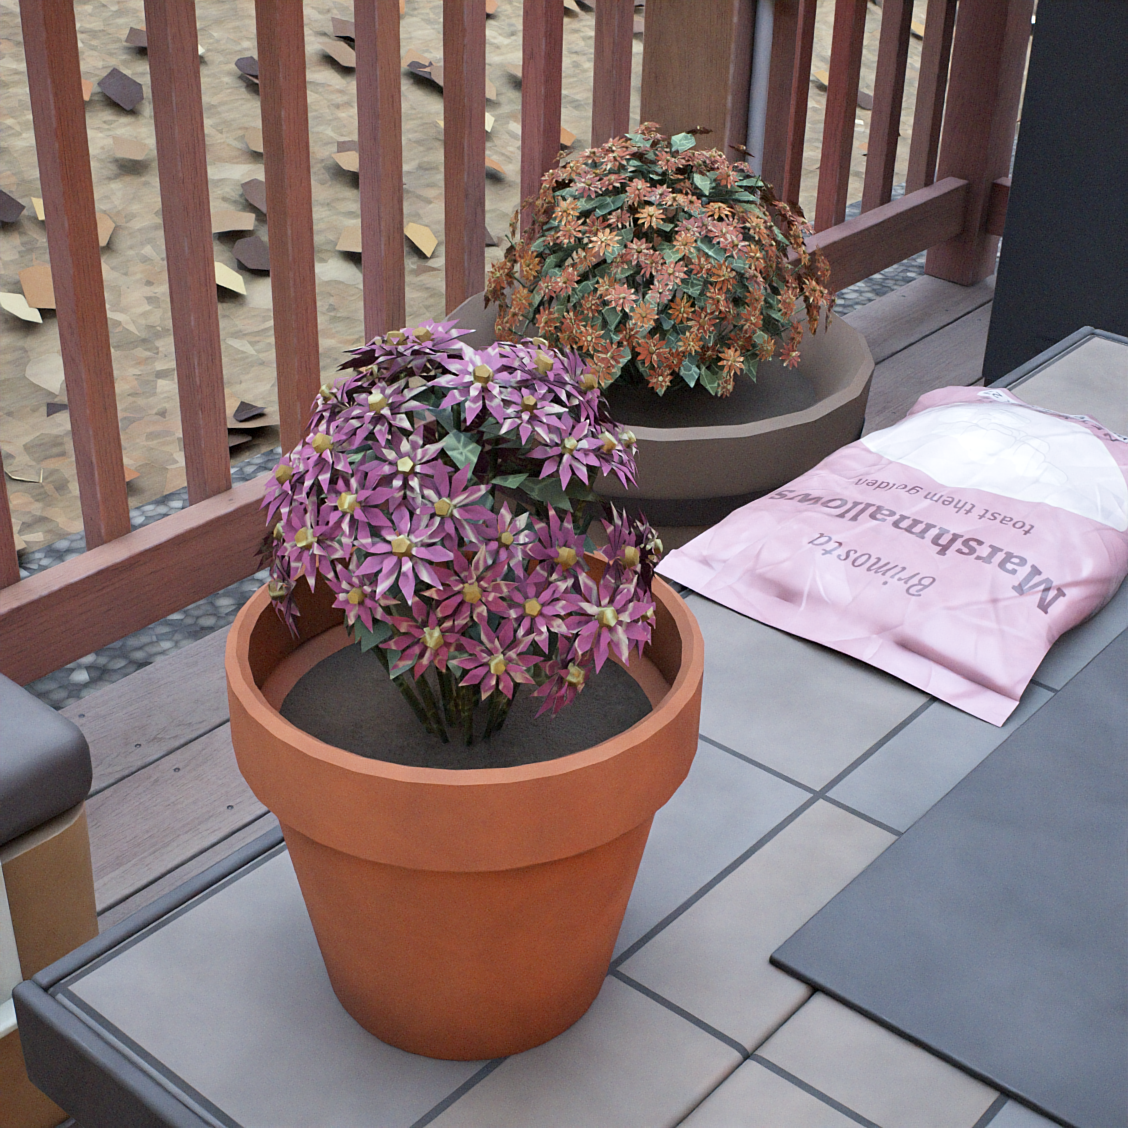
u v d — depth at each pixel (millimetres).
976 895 640
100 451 1666
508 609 475
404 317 1935
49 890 1113
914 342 2685
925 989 596
